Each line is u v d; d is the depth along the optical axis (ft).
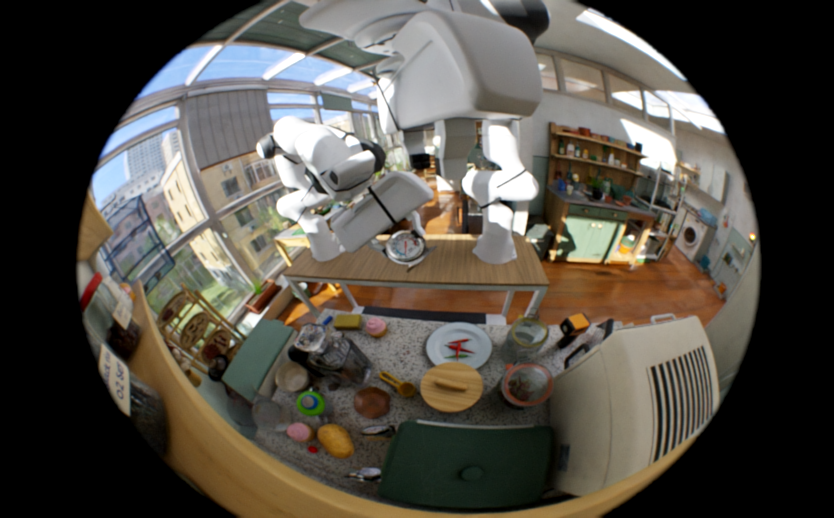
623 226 4.720
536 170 6.004
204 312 2.726
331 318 2.112
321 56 3.225
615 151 4.261
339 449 0.835
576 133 4.131
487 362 1.540
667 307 3.537
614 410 0.415
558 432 0.748
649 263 5.470
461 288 2.442
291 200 2.399
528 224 6.475
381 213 1.071
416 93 0.289
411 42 0.167
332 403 1.313
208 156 3.000
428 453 0.738
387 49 0.269
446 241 3.170
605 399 0.518
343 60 4.118
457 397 1.055
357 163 0.836
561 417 0.817
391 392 1.404
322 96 6.566
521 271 2.388
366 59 4.517
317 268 2.960
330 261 3.080
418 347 1.761
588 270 5.910
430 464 0.670
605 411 0.469
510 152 1.639
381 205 1.029
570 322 1.205
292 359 1.269
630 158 4.129
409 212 1.043
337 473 0.737
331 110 7.570
